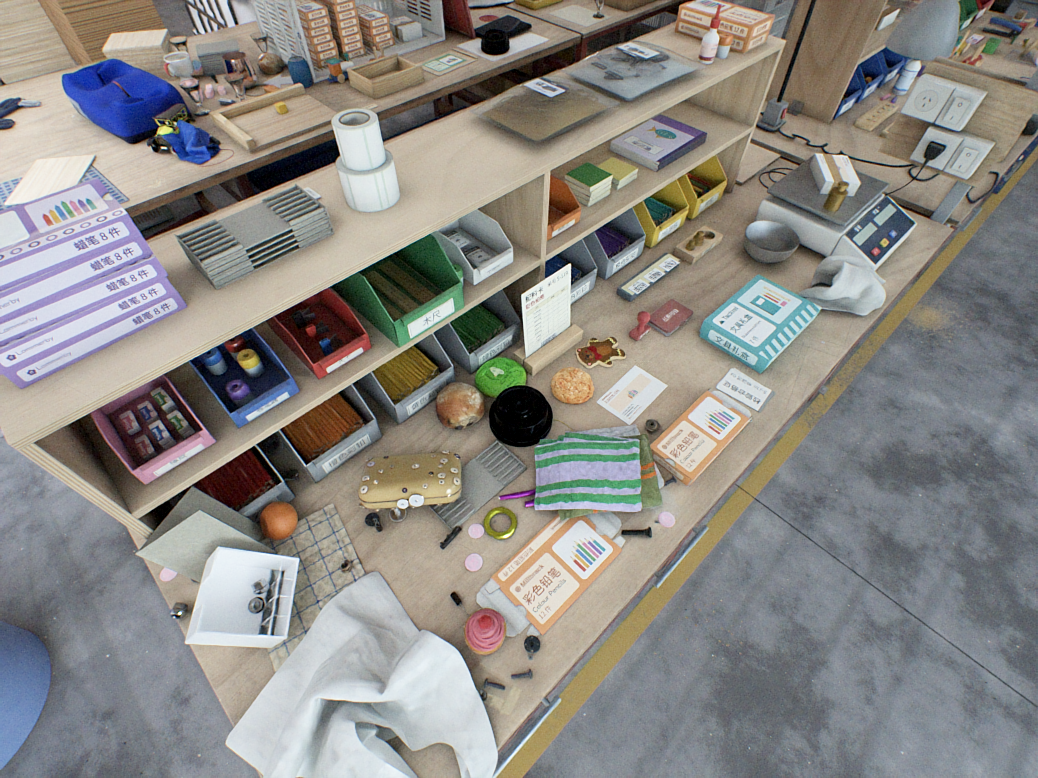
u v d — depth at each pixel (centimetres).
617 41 375.2
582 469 93.9
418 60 225.3
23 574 164.3
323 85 209.6
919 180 161.5
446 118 101.1
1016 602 160.1
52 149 177.9
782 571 165.7
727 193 157.4
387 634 78.2
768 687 145.8
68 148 178.4
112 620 156.0
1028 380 214.1
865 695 144.7
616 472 93.5
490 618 75.6
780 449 193.4
